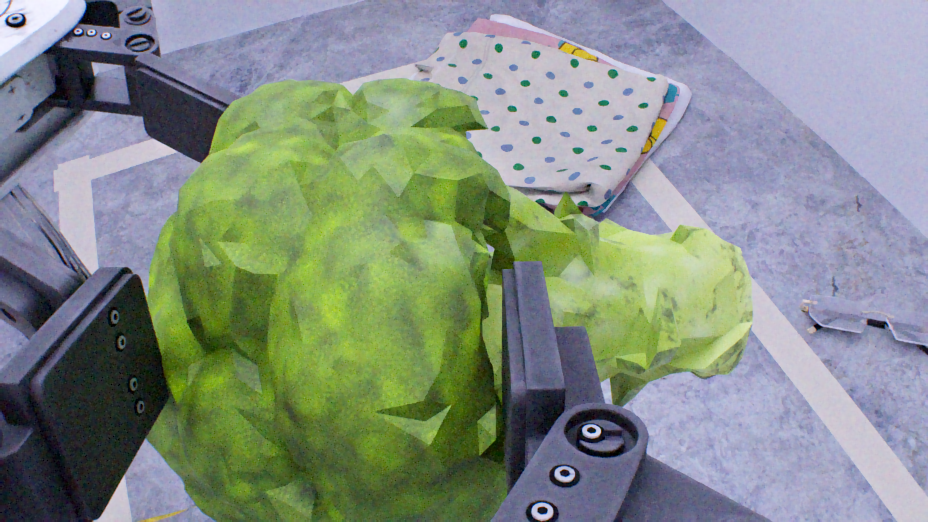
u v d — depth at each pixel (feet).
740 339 0.669
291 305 0.380
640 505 0.268
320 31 2.935
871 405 1.769
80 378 0.346
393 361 0.348
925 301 1.987
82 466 0.343
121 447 0.386
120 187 2.337
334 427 0.351
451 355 0.358
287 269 0.391
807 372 1.842
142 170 2.391
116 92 0.730
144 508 1.614
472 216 0.414
